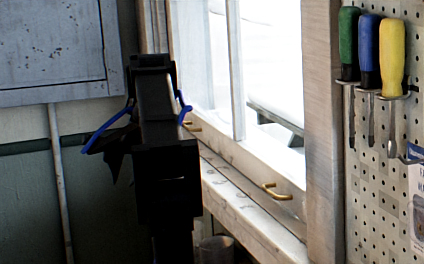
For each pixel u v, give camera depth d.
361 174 0.961
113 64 1.918
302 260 1.155
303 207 1.296
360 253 0.995
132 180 1.238
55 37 1.819
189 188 0.951
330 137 1.033
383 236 0.935
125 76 2.031
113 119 1.156
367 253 0.977
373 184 0.936
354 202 0.990
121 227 2.117
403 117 0.850
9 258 1.958
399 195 0.883
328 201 1.069
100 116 2.015
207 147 1.759
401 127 0.857
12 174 1.917
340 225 1.072
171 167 0.956
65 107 1.957
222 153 1.663
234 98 1.554
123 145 1.177
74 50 1.851
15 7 1.753
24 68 1.793
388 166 0.896
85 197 2.039
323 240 1.104
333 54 1.002
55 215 2.003
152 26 1.917
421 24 0.791
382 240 0.936
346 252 1.086
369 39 0.839
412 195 0.795
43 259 2.010
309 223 1.142
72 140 1.979
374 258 0.962
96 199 2.058
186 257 0.966
